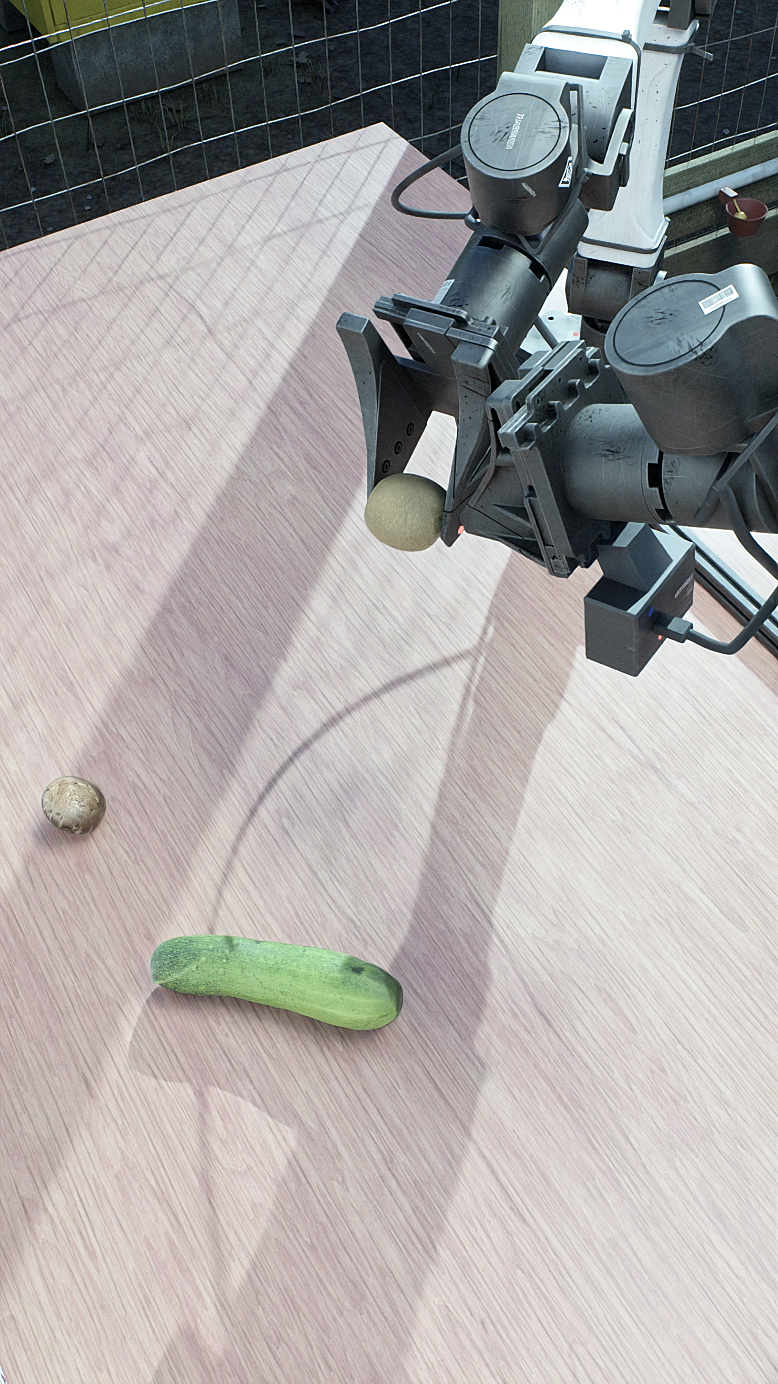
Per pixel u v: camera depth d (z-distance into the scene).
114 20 2.945
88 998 0.855
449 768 0.962
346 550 1.106
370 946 0.872
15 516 1.146
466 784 0.952
